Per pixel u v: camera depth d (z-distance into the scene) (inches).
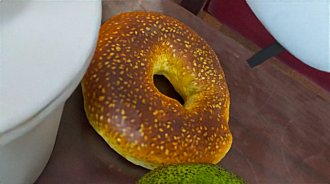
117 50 7.29
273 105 9.80
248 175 8.27
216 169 5.02
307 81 51.08
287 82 10.53
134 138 6.75
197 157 7.11
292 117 9.82
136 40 7.64
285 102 10.04
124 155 7.04
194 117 7.43
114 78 6.97
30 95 3.29
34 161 5.34
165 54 8.20
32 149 4.77
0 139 3.19
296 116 9.90
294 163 8.96
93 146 7.27
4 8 3.70
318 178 8.99
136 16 8.07
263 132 9.14
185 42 8.28
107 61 7.10
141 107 6.92
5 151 4.01
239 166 8.31
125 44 7.46
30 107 3.23
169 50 8.19
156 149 6.80
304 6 3.69
